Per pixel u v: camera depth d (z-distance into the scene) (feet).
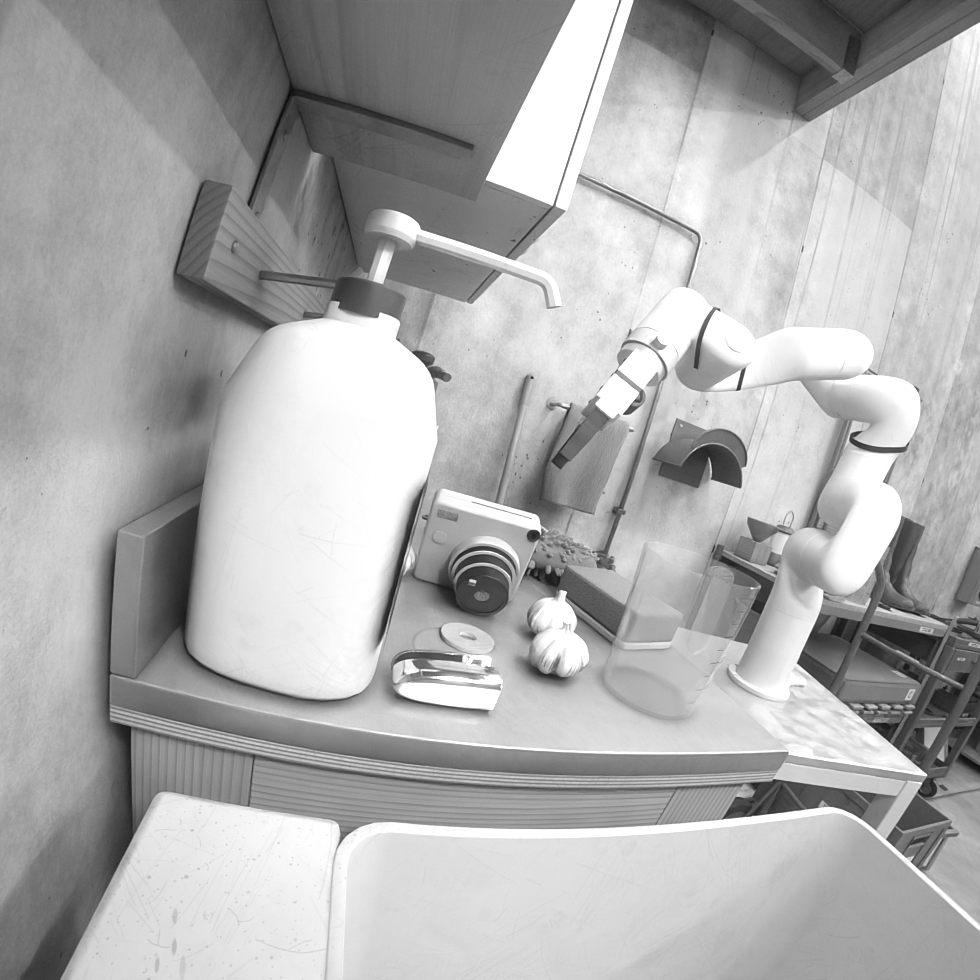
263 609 0.890
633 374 1.852
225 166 0.798
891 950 0.914
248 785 0.946
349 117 0.993
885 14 3.249
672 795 1.238
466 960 0.940
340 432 0.845
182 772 0.905
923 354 5.676
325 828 0.779
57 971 0.682
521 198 1.494
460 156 1.087
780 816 1.120
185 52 0.530
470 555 1.750
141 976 0.432
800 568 2.359
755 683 2.456
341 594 0.915
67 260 0.480
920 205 5.140
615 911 1.019
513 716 1.151
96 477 0.698
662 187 4.404
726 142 4.419
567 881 0.955
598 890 0.986
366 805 1.020
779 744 1.293
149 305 0.719
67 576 0.660
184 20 0.495
